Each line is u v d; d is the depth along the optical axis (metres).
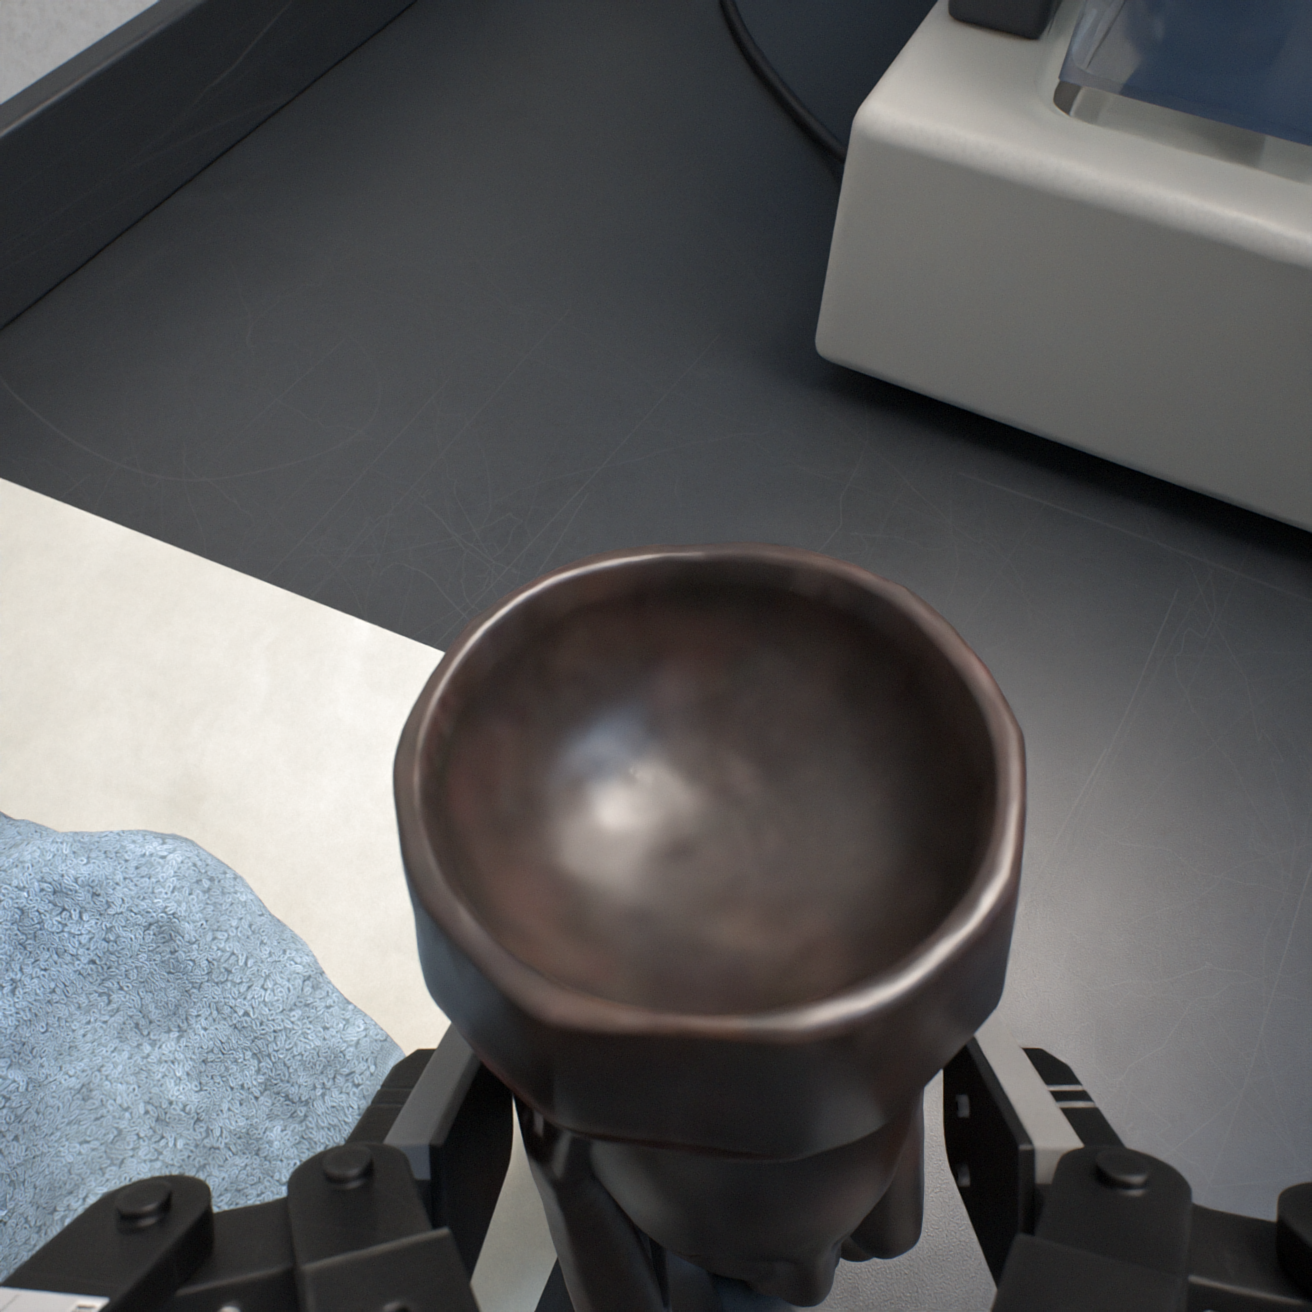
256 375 0.400
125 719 0.319
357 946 0.282
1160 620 0.341
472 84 0.509
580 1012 0.091
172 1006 0.262
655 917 0.124
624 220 0.452
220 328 0.414
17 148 0.389
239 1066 0.255
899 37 0.534
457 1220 0.121
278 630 0.337
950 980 0.095
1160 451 0.347
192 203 0.457
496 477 0.373
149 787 0.307
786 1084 0.091
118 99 0.418
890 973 0.092
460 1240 0.122
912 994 0.091
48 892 0.261
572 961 0.115
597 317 0.419
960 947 0.094
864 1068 0.092
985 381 0.359
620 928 0.122
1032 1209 0.112
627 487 0.371
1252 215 0.286
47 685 0.326
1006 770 0.106
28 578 0.348
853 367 0.383
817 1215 0.122
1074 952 0.283
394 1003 0.274
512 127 0.490
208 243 0.443
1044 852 0.298
